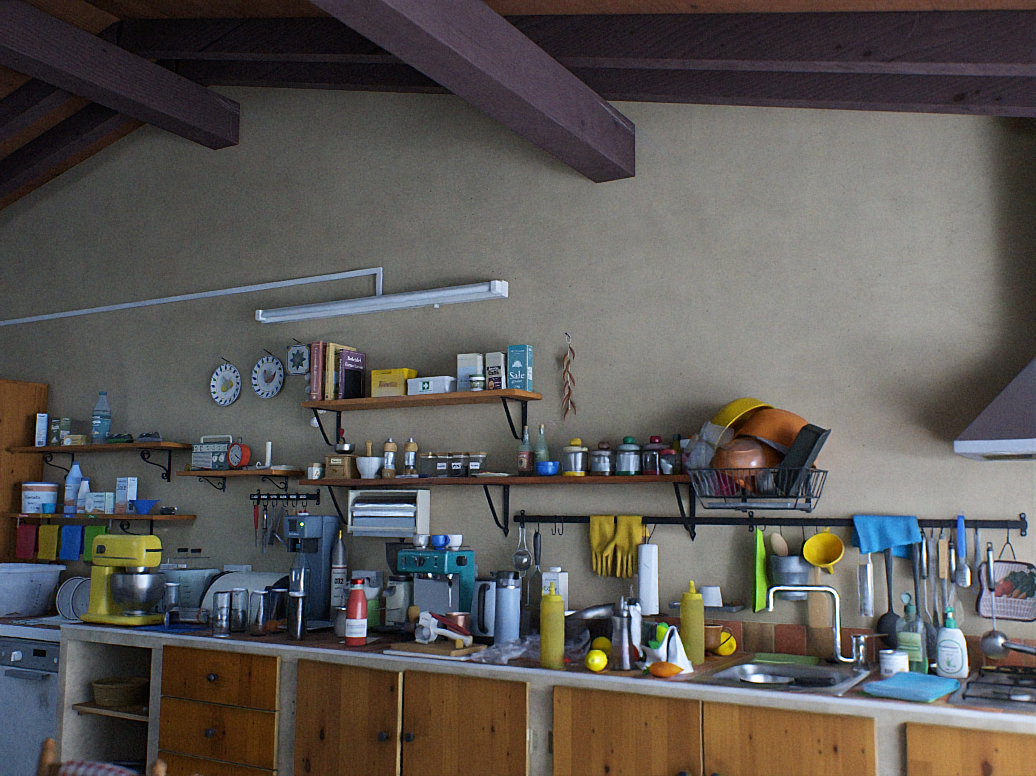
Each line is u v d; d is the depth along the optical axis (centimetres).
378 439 416.3
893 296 319.9
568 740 281.9
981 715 232.8
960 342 308.7
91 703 396.5
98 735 403.7
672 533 348.5
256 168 468.2
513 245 393.2
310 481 405.9
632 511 356.8
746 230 346.5
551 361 379.4
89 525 468.9
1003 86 280.9
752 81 318.0
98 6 418.6
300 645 339.4
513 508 381.0
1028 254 301.8
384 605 404.5
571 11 315.0
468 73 283.5
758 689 261.2
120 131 513.3
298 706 331.0
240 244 468.3
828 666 299.4
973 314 307.7
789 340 335.1
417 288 414.4
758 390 338.6
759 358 339.5
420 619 324.7
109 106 431.7
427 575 362.6
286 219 455.4
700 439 340.5
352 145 440.1
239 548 448.8
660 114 367.5
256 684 341.1
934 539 302.1
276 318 445.7
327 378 410.1
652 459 339.2
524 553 368.7
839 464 322.9
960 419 306.4
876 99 298.0
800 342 333.2
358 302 418.8
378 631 380.2
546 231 386.4
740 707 258.9
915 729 237.9
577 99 331.8
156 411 484.9
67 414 518.0
